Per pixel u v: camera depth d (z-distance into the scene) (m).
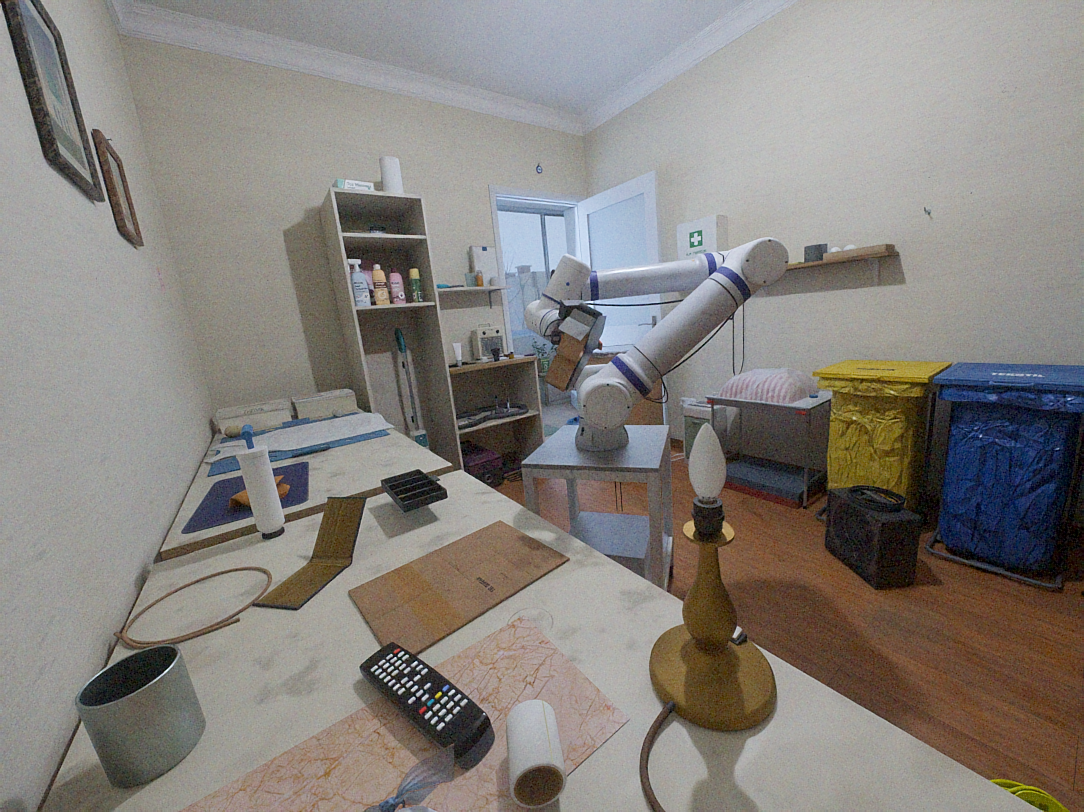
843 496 1.721
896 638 1.344
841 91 2.062
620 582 0.616
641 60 2.706
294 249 2.411
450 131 2.877
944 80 1.762
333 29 2.159
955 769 0.332
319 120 2.410
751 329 2.698
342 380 2.646
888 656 1.281
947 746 1.008
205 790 0.372
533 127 3.263
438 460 1.273
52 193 0.767
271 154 2.293
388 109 2.624
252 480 0.824
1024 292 1.701
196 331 2.188
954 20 1.699
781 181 2.374
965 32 1.681
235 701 0.466
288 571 0.729
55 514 0.539
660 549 1.278
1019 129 1.620
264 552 0.804
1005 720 1.051
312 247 2.464
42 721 0.419
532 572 0.654
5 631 0.401
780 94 2.285
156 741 0.383
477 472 2.813
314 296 2.500
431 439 3.032
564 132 3.443
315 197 2.444
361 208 2.442
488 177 3.085
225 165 2.180
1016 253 1.697
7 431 0.480
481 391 3.234
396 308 2.507
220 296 2.232
